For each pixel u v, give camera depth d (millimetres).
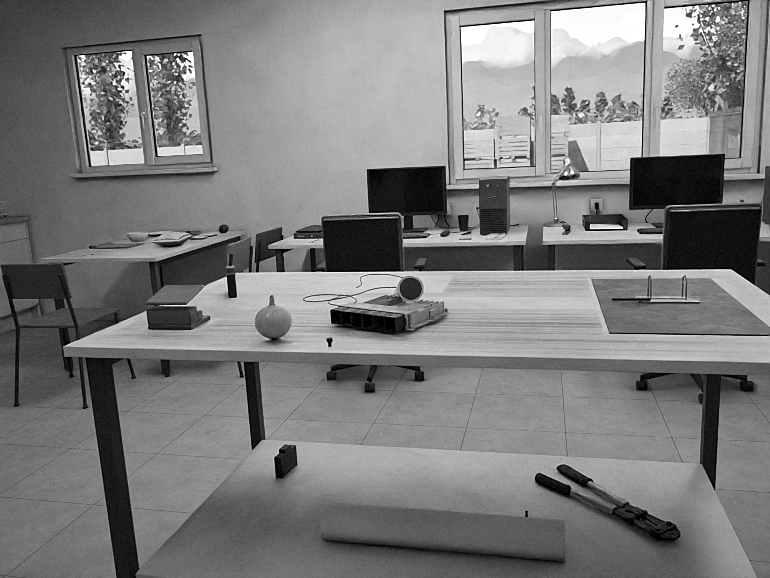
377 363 1355
